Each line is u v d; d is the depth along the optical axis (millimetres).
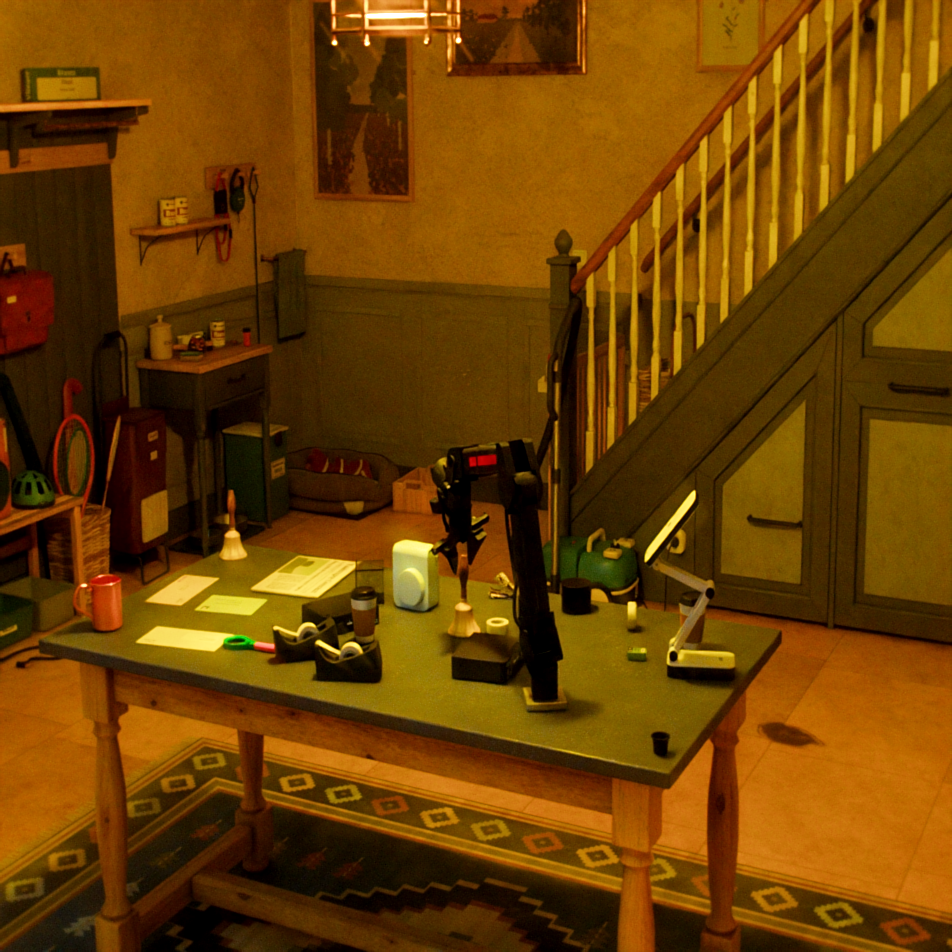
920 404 5948
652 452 6520
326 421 8628
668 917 4157
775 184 6096
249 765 4364
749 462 6324
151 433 6919
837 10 6926
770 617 6418
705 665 3384
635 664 3482
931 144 5774
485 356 8075
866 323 6012
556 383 6288
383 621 3783
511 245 7898
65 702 5674
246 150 8023
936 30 5715
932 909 4175
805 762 5080
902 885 4312
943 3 6705
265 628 3750
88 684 3741
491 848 4542
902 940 4028
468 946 3769
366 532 7702
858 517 6152
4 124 6395
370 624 3624
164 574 7104
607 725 3162
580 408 7859
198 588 4043
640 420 6523
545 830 4644
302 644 3531
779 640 3661
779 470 6268
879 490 6083
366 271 8343
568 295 6578
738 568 6422
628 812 3080
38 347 6672
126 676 3717
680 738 3095
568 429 6681
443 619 3789
